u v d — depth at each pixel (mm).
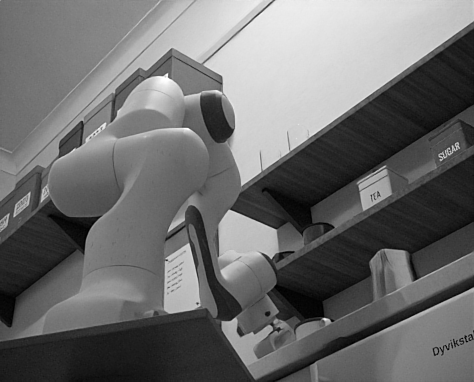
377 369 1125
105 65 3778
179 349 857
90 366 882
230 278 1585
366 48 2310
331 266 1881
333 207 2146
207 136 1433
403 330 1116
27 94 3931
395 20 2255
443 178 1606
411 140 1989
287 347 1308
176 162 1100
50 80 3858
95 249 1034
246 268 1608
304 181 2110
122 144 1135
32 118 4080
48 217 3097
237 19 3018
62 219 3129
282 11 2775
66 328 875
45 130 4134
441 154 1681
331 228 1916
